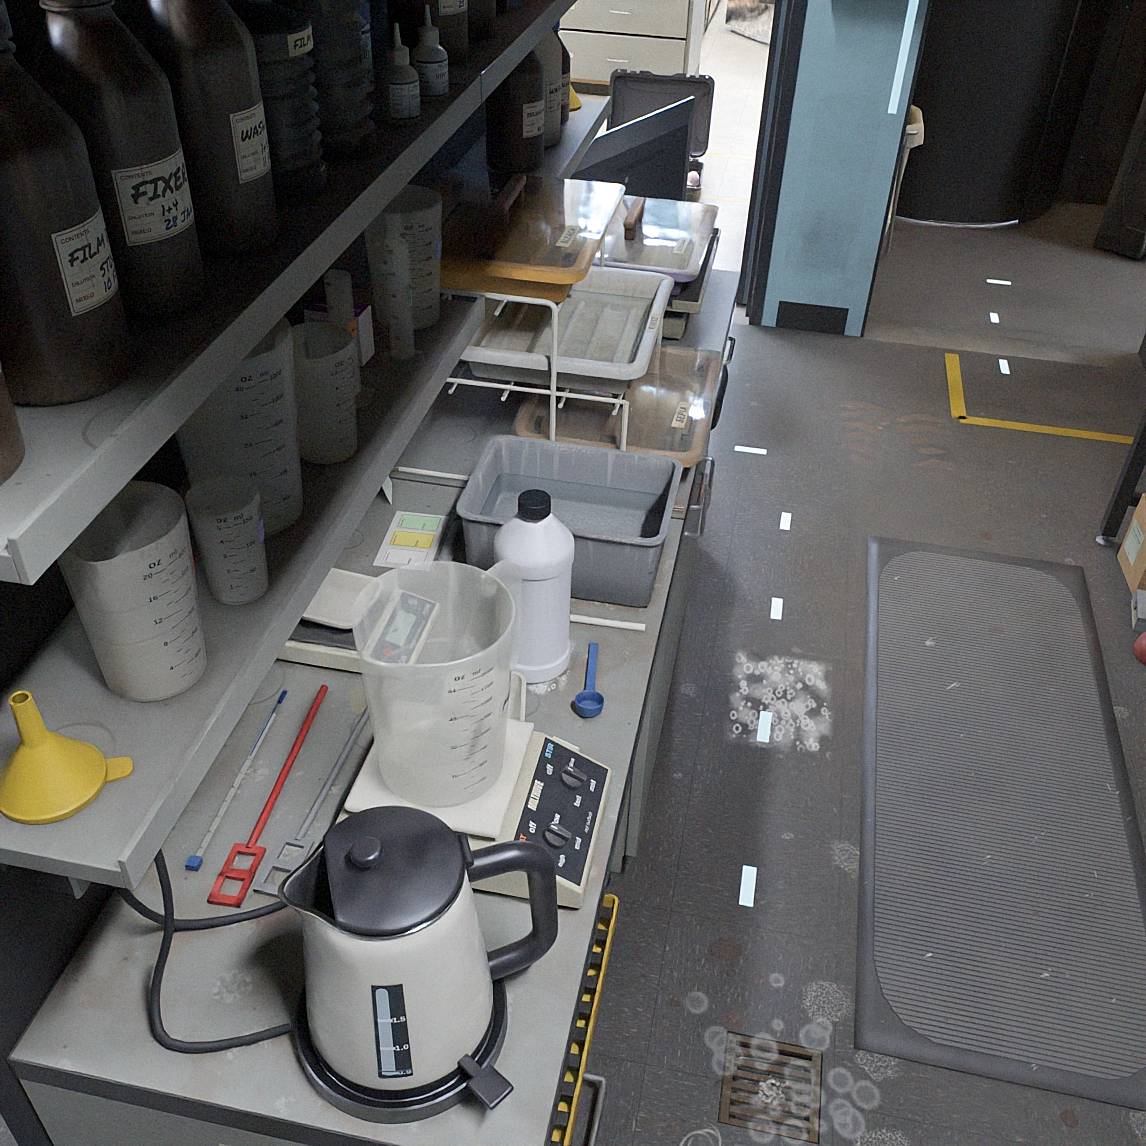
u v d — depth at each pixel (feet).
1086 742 8.132
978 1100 6.057
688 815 7.516
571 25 19.538
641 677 4.424
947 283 14.362
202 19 2.608
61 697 2.867
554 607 4.158
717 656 8.748
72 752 2.597
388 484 5.342
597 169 10.919
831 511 10.328
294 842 3.727
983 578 9.597
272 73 3.007
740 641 8.893
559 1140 5.752
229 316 2.663
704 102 16.699
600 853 3.757
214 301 2.723
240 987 3.339
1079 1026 6.398
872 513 10.322
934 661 8.760
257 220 2.902
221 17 2.640
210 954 3.421
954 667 8.713
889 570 9.645
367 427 3.929
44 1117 3.341
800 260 12.718
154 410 2.279
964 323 13.471
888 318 13.516
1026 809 7.628
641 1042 6.257
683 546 6.900
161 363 2.476
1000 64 14.613
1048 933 6.871
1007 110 14.976
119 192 2.426
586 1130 5.870
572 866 3.538
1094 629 9.117
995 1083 6.133
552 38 6.008
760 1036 6.306
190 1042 3.163
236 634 3.073
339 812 3.859
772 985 6.555
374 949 2.709
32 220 2.089
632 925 6.841
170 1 2.586
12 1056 3.154
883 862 7.249
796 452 11.101
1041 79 14.822
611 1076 6.100
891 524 10.196
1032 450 11.262
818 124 11.813
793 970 6.635
